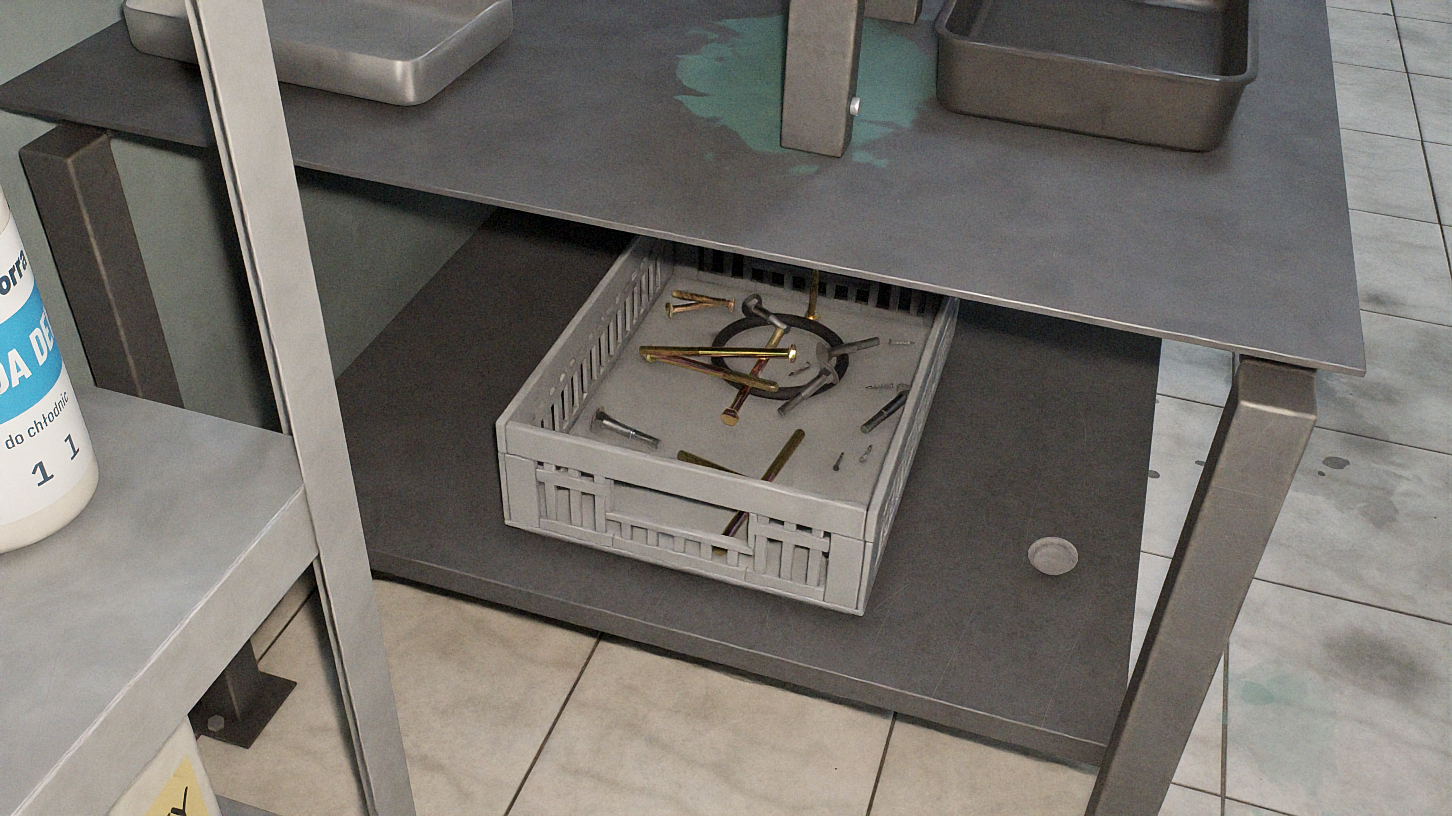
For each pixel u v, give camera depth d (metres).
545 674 1.266
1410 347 1.755
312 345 0.670
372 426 1.177
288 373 0.655
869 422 1.162
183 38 0.840
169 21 0.836
